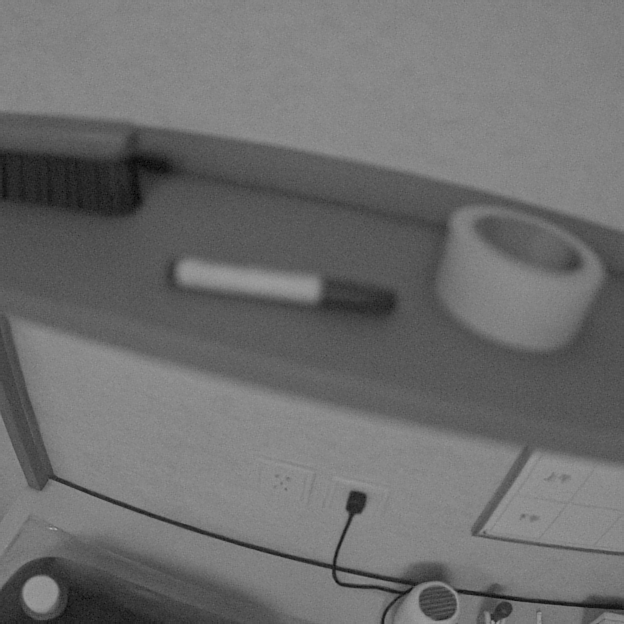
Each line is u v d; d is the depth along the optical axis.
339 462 0.674
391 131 0.432
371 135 0.438
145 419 0.717
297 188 0.447
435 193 0.421
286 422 0.653
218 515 0.815
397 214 0.440
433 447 0.623
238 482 0.749
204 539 0.818
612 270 0.417
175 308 0.285
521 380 0.271
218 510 0.806
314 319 0.294
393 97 0.415
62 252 0.319
